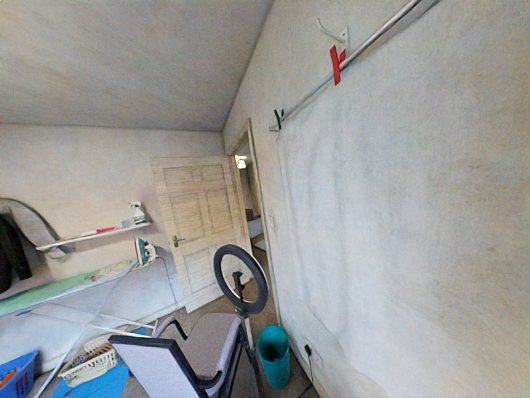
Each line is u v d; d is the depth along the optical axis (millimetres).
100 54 769
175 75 974
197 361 839
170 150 1734
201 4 629
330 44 464
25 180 1239
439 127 265
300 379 1017
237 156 3766
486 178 239
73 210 1378
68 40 685
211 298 1863
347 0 400
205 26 714
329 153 490
